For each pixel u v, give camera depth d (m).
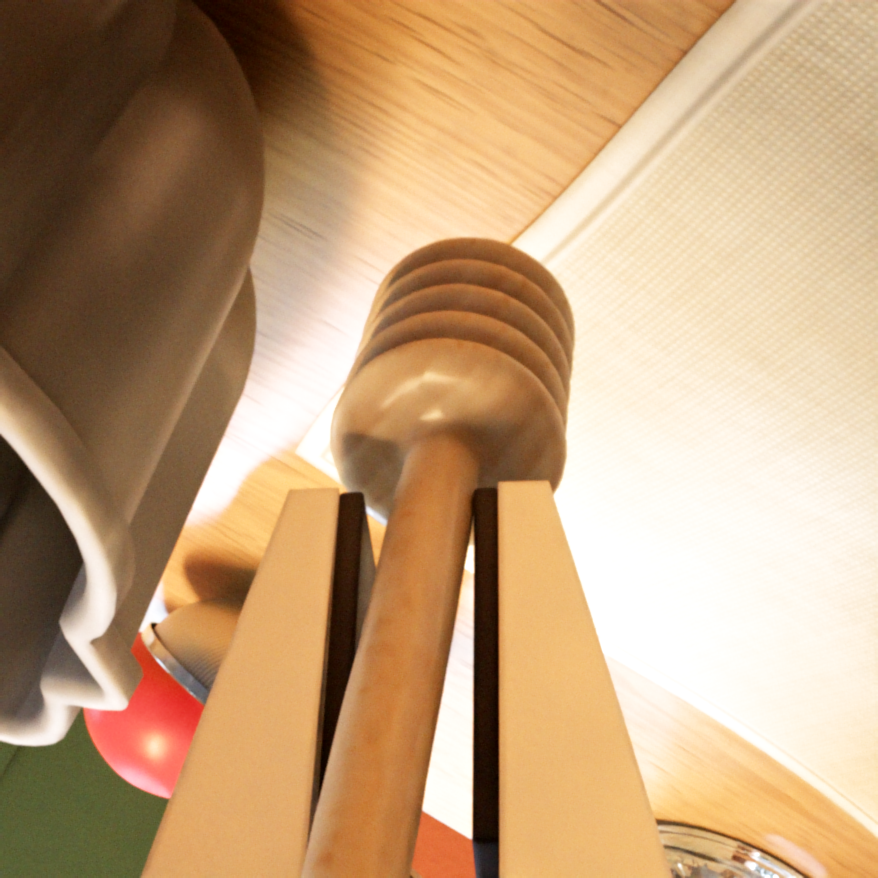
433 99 0.217
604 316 0.243
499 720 0.103
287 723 0.104
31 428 0.162
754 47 0.178
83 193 0.173
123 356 0.181
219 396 0.241
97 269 0.175
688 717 0.360
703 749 0.371
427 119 0.222
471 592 0.357
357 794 0.091
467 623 0.373
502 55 0.203
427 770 0.096
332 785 0.092
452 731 0.439
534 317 0.127
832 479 0.251
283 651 0.108
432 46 0.207
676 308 0.233
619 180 0.213
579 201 0.221
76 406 0.174
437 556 0.109
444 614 0.105
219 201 0.195
